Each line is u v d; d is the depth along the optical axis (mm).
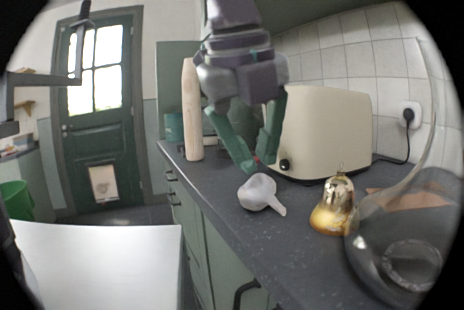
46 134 1800
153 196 2476
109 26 1826
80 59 410
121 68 2028
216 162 616
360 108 401
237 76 188
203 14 1008
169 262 256
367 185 376
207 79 186
